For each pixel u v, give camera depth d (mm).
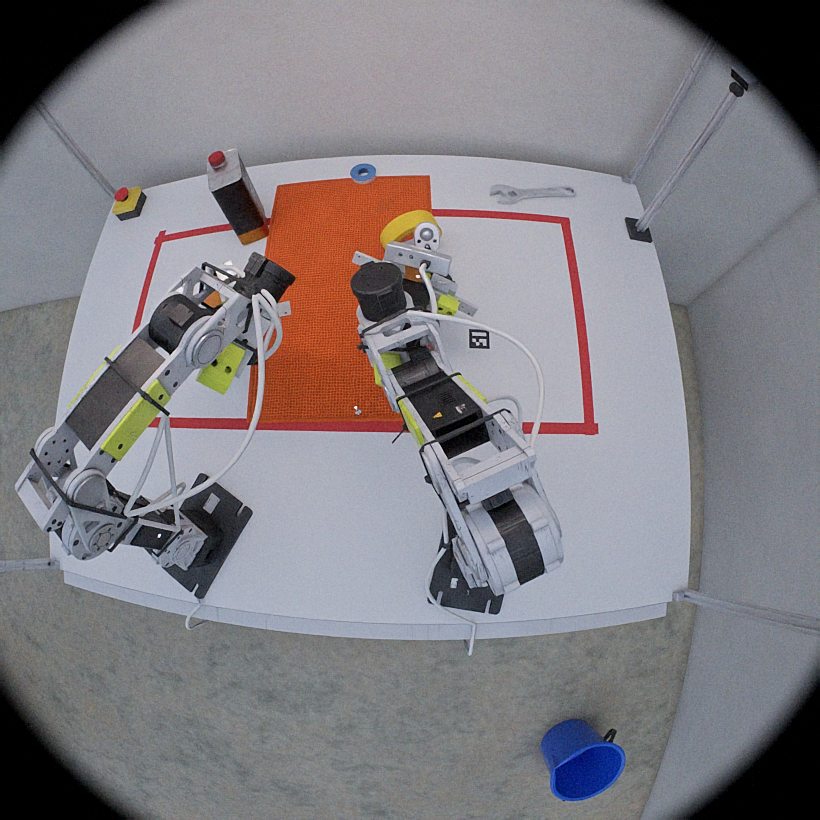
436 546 726
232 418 774
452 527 722
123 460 761
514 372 782
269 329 471
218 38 540
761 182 748
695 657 1233
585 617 696
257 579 717
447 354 790
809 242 762
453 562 648
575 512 732
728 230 1005
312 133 869
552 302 808
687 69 513
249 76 664
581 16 474
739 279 1162
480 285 816
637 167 813
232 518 729
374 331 519
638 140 773
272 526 736
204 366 399
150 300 829
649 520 724
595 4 435
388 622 701
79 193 932
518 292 812
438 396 444
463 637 696
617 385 774
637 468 743
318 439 764
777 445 993
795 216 796
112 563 720
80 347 814
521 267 823
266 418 770
